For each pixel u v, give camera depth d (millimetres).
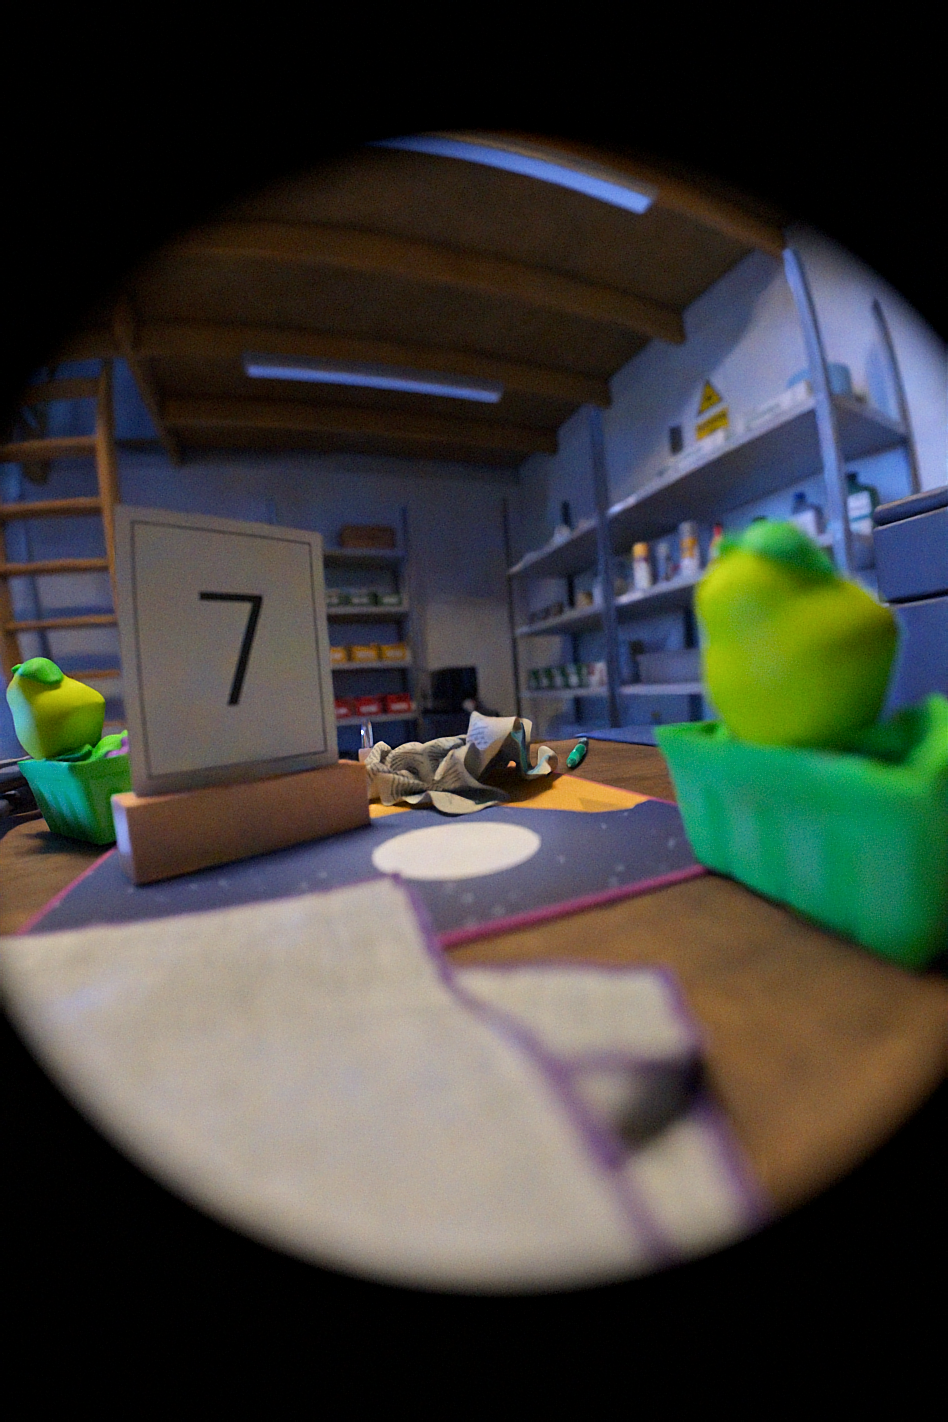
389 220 1491
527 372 2424
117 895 186
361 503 3292
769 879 150
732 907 153
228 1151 64
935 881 97
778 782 133
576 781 362
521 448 3089
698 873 179
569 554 2574
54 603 2616
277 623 262
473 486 3590
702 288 1895
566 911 158
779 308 1621
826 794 118
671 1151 66
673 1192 60
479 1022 92
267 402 2504
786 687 121
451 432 2898
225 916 163
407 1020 95
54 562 1927
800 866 135
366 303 1903
